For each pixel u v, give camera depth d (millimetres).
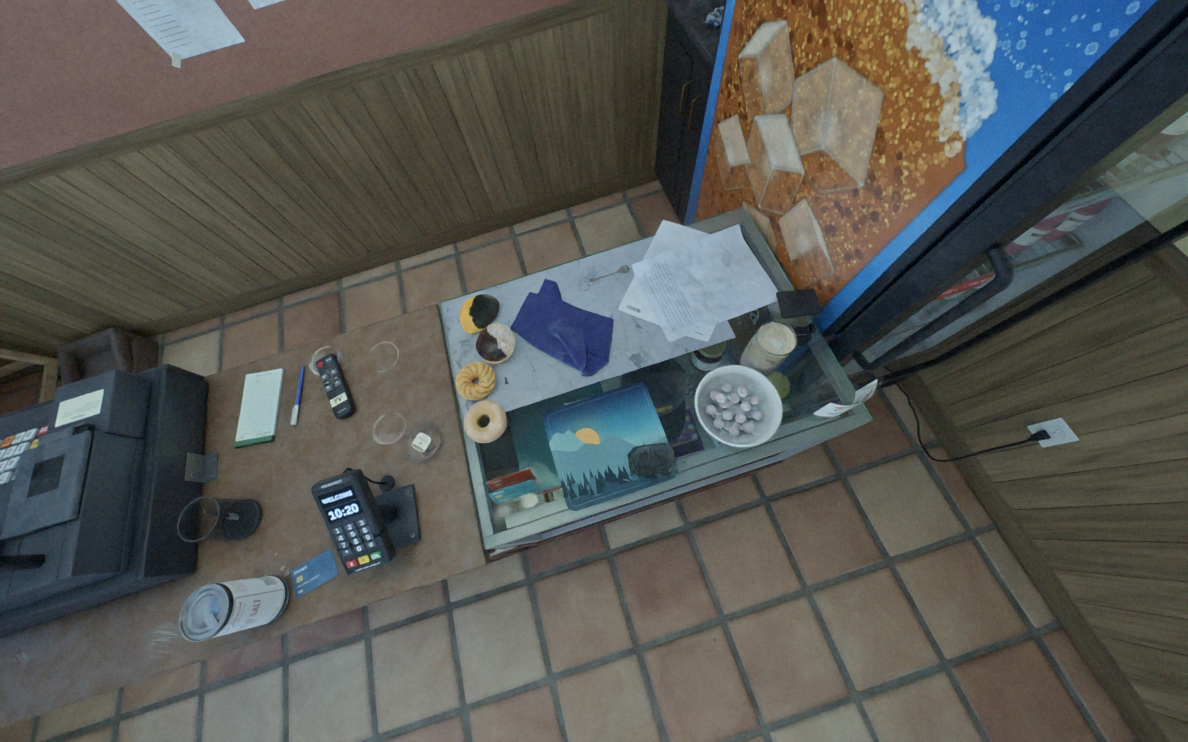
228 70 1315
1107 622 1255
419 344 986
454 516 828
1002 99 465
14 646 813
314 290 2226
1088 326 1073
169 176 1537
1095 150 406
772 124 865
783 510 1608
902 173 612
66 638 809
